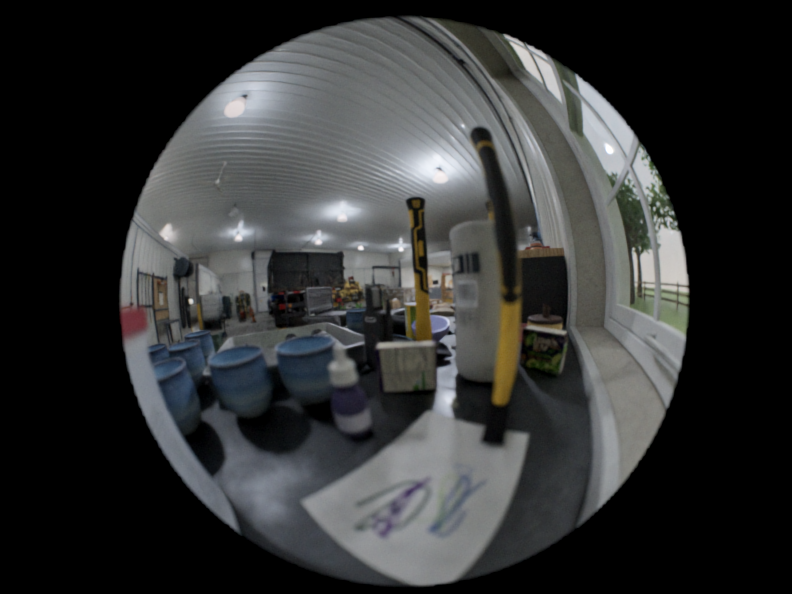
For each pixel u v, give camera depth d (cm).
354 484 9.0
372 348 31.3
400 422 17.8
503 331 14.9
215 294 469.6
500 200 13.2
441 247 1550.7
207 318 436.3
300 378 17.4
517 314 14.2
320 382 18.7
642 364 7.4
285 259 441.9
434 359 24.0
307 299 192.5
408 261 1124.8
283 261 437.8
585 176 24.1
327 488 8.0
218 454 5.9
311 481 8.3
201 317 413.0
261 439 11.4
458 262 25.1
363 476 10.0
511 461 9.4
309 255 492.2
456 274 26.1
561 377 19.7
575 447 7.1
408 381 24.3
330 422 17.3
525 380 22.3
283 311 527.3
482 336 23.0
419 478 9.8
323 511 5.5
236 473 5.2
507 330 14.5
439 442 14.1
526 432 12.4
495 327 22.2
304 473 9.0
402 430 16.4
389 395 23.8
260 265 1067.7
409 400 22.4
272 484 6.4
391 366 24.0
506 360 14.5
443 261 950.1
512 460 9.5
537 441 10.5
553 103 16.4
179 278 211.1
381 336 29.3
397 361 24.0
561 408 13.5
